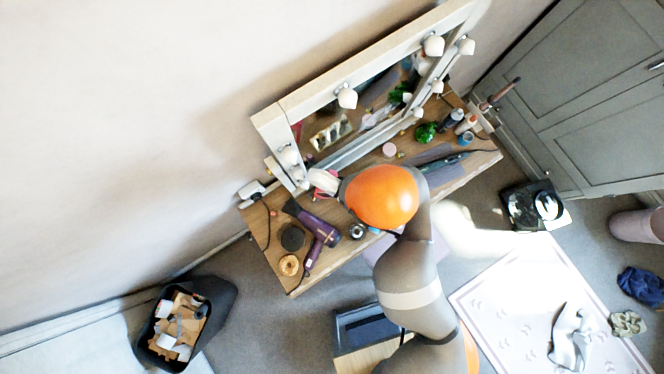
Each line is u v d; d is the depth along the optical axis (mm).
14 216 476
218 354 1788
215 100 512
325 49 570
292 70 568
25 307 853
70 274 830
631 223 1778
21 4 246
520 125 1804
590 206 1956
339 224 1171
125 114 421
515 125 1839
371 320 1620
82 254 758
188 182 744
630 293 1833
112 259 920
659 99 1112
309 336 1808
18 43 269
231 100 539
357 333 1579
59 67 309
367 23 575
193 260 1736
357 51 651
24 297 786
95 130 415
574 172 1618
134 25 316
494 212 1945
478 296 1850
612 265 1892
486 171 1992
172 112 475
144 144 506
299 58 546
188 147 597
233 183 946
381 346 1144
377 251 1444
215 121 570
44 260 667
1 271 602
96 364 1146
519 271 1877
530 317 1830
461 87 1809
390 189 471
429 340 554
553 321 1827
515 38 1467
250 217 1173
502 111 1870
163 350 1363
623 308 1848
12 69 285
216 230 1394
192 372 1604
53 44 287
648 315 1842
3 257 561
